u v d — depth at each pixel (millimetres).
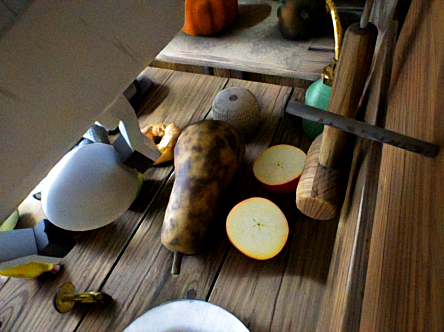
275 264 353
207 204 352
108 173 137
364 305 134
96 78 97
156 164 469
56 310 330
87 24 85
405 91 165
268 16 729
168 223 345
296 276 341
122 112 119
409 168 119
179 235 334
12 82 84
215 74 1260
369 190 232
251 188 427
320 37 639
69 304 349
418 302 78
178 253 347
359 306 183
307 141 466
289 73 585
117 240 403
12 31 77
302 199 285
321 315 290
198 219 342
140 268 374
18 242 142
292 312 318
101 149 143
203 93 579
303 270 344
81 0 81
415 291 82
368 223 215
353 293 188
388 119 198
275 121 504
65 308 342
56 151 105
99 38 90
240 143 391
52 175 138
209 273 358
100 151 142
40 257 144
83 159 136
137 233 406
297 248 362
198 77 616
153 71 656
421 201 96
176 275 348
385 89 301
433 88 114
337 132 247
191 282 354
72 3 80
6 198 104
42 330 342
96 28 87
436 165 91
